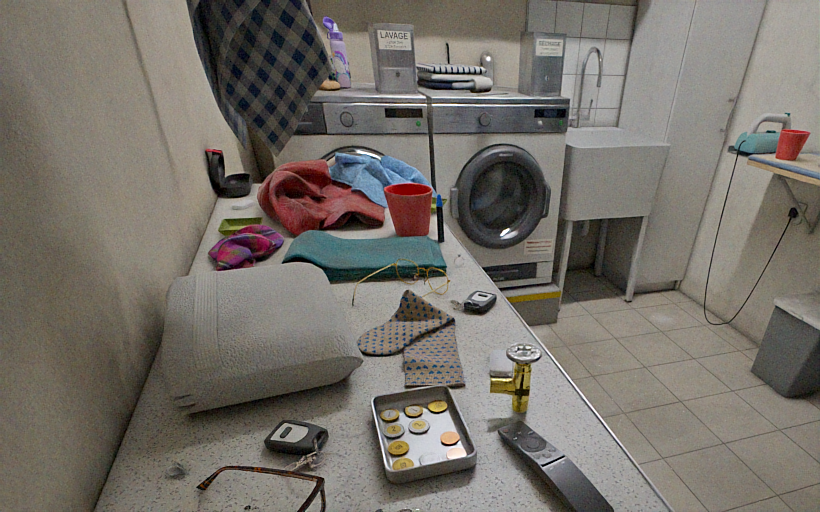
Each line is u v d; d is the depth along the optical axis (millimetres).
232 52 568
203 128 1286
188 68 1263
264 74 578
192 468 500
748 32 2206
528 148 2085
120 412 545
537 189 2173
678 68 2231
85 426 473
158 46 1023
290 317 600
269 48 555
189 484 482
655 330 2634
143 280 684
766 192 2328
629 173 2348
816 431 1988
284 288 662
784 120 2006
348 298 826
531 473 513
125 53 813
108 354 545
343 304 808
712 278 2774
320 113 1764
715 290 2769
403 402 592
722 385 2233
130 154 737
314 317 600
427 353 684
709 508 1636
